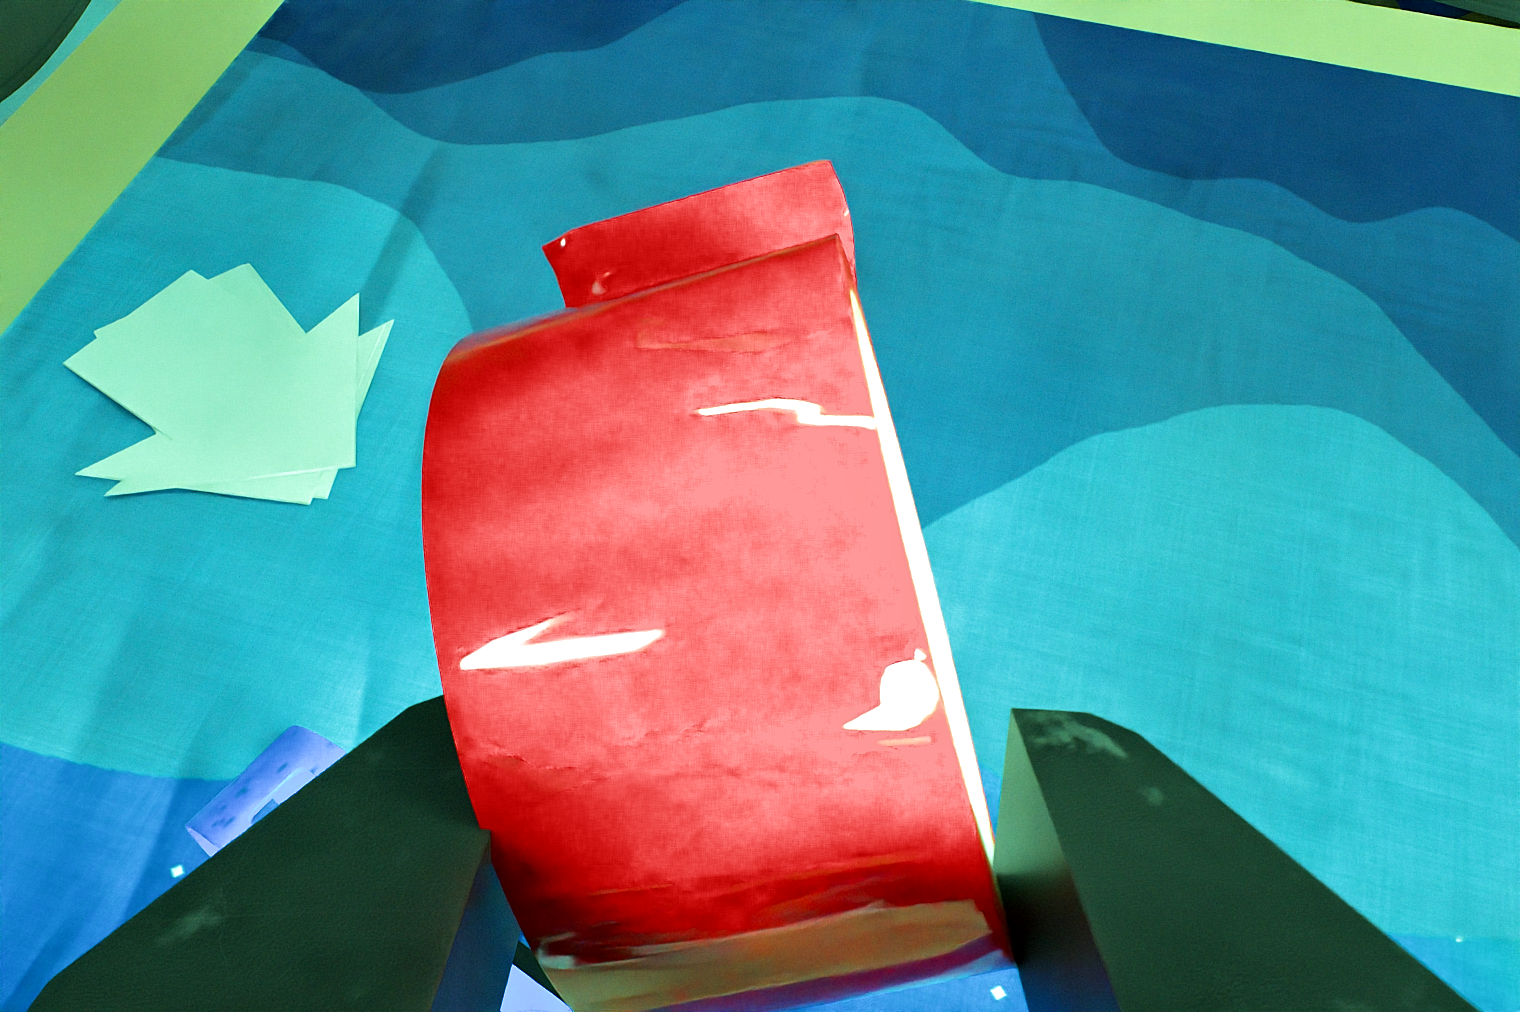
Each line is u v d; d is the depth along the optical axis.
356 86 0.676
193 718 0.476
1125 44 0.693
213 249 0.611
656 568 0.140
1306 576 0.508
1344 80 0.675
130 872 0.445
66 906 0.438
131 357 0.569
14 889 0.441
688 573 0.139
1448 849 0.447
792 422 0.142
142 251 0.610
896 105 0.666
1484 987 0.421
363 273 0.602
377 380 0.566
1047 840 0.150
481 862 0.138
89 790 0.461
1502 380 0.563
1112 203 0.625
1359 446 0.543
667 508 0.142
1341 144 0.648
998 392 0.560
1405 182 0.632
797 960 0.152
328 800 0.147
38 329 0.583
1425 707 0.476
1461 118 0.658
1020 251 0.607
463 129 0.657
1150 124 0.657
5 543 0.520
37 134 0.658
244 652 0.492
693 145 0.650
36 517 0.526
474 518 0.147
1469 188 0.630
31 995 0.422
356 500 0.530
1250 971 0.126
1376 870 0.443
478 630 0.142
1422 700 0.478
